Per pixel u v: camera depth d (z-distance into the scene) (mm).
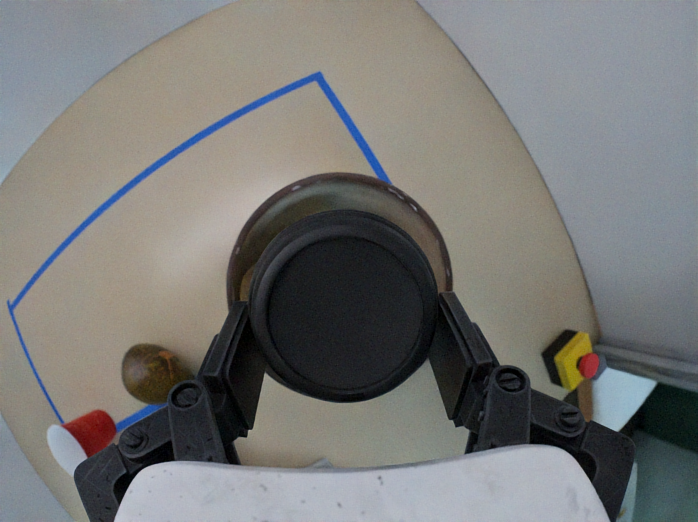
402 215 330
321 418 372
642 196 273
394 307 96
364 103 390
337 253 94
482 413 68
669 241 255
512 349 420
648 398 1382
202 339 350
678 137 182
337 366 95
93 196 323
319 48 380
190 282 349
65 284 312
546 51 285
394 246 94
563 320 440
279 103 370
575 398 1417
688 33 92
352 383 96
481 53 386
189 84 348
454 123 411
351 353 96
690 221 211
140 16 266
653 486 1007
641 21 138
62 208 311
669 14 99
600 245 385
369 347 96
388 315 96
